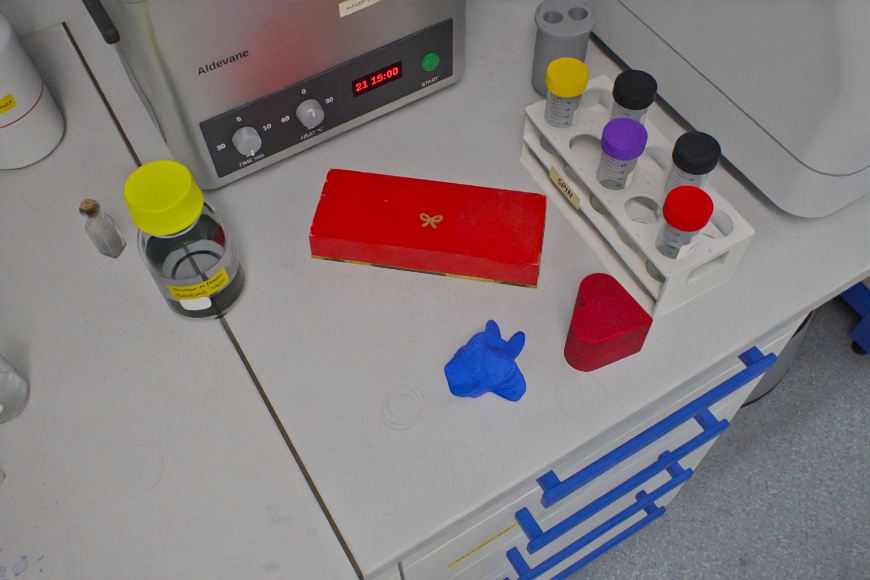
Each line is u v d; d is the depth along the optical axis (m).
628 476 1.008
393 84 0.769
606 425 0.639
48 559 0.592
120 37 0.669
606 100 0.825
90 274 0.724
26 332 0.694
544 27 0.758
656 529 1.488
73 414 0.652
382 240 0.695
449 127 0.810
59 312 0.704
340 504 0.609
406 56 0.750
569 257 0.724
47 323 0.698
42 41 0.889
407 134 0.806
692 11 0.695
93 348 0.684
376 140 0.802
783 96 0.649
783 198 0.703
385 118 0.818
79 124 0.822
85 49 0.881
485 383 0.637
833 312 1.723
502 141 0.798
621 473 0.969
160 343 0.685
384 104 0.783
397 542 0.593
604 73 0.845
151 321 0.697
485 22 0.891
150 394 0.660
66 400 0.659
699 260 0.637
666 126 0.804
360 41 0.710
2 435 0.644
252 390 0.661
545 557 1.131
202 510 0.609
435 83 0.803
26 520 0.607
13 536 0.601
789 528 1.484
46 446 0.638
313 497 0.613
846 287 0.719
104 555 0.593
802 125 0.645
